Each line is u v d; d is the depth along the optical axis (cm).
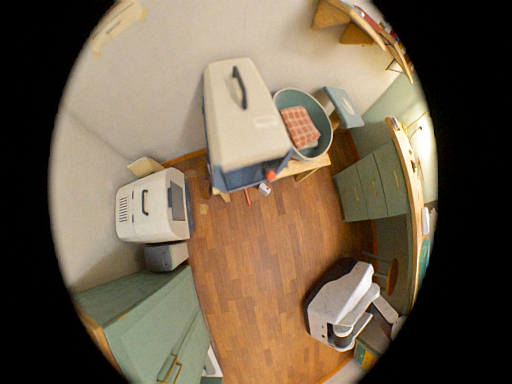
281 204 93.3
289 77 51.6
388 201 39.8
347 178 78.9
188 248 82.6
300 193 95.9
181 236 60.0
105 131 36.8
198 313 59.8
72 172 17.6
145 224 47.8
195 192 92.8
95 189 33.6
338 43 29.2
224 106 30.7
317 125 60.2
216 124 29.4
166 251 55.2
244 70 35.5
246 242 85.9
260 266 82.0
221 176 34.0
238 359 58.8
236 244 85.3
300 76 50.9
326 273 74.5
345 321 35.5
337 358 48.8
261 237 87.1
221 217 89.4
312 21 23.7
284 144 28.6
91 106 20.9
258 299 75.5
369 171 55.0
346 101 48.7
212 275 78.9
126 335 11.4
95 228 30.1
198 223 87.5
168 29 20.5
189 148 87.9
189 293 59.0
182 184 75.3
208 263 81.0
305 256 84.0
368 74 38.9
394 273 34.5
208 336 58.1
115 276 35.2
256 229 88.4
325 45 32.3
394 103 39.5
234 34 30.0
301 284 78.4
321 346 58.8
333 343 35.2
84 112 19.2
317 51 36.2
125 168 62.6
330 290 59.4
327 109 77.7
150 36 19.1
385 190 42.1
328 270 80.5
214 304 73.1
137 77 28.6
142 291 30.9
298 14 22.5
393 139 30.8
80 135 21.3
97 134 33.8
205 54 34.5
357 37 18.3
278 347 62.7
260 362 57.9
